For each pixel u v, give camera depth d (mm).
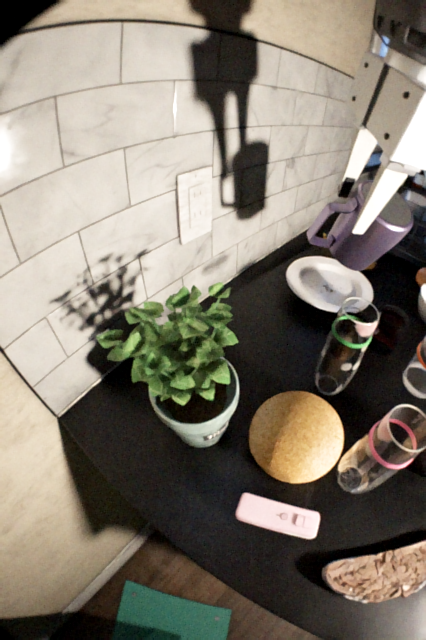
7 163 152
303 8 287
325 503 326
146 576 821
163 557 892
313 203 777
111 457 330
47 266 251
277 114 432
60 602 522
